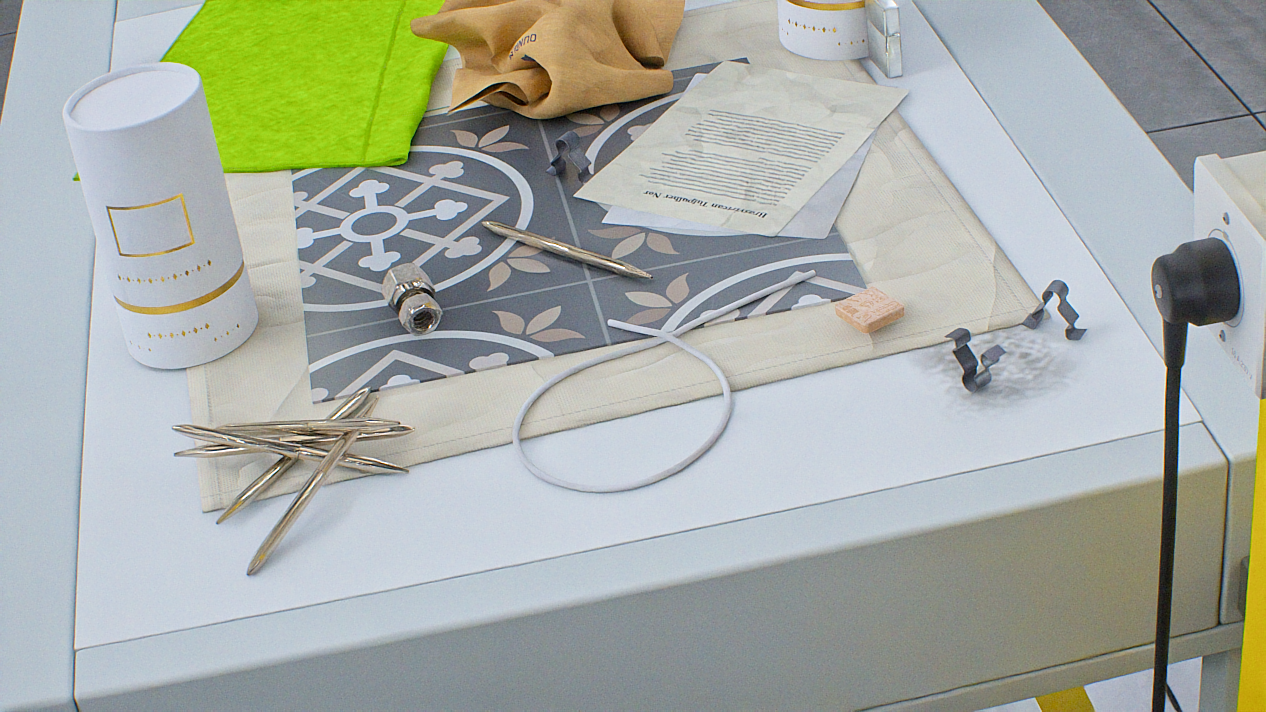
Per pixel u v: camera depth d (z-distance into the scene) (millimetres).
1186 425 1176
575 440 1228
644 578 1121
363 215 1460
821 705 1183
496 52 1577
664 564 1129
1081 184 1395
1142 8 3611
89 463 1264
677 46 1621
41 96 1696
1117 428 1179
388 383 1290
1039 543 1148
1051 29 1583
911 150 1450
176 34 1760
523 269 1379
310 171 1522
